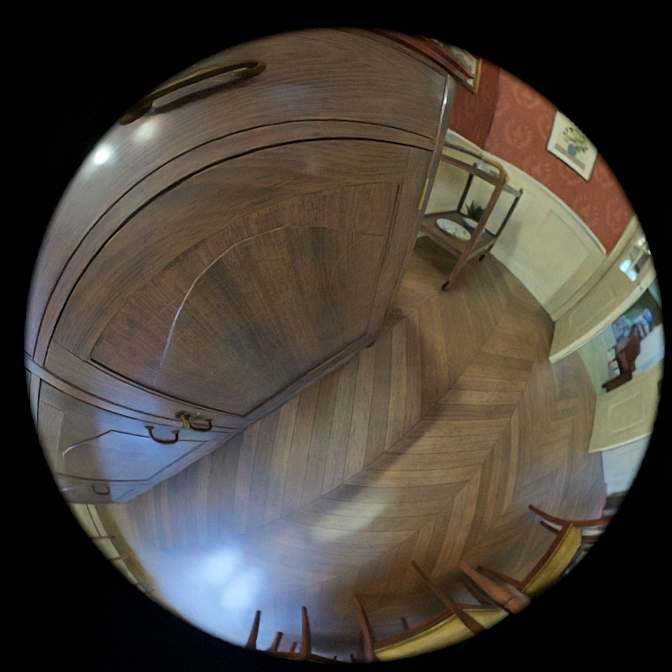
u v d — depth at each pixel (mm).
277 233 178
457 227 945
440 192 984
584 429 519
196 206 93
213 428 418
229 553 354
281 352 384
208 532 394
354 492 575
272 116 60
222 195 102
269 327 298
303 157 114
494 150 566
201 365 243
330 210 196
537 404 698
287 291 263
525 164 437
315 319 373
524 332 933
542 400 706
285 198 145
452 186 975
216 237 135
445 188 965
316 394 753
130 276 83
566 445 519
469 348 863
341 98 61
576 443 492
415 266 1128
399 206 245
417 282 1058
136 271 86
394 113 89
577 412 611
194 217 100
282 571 349
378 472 613
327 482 593
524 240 958
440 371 805
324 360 593
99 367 84
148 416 198
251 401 465
